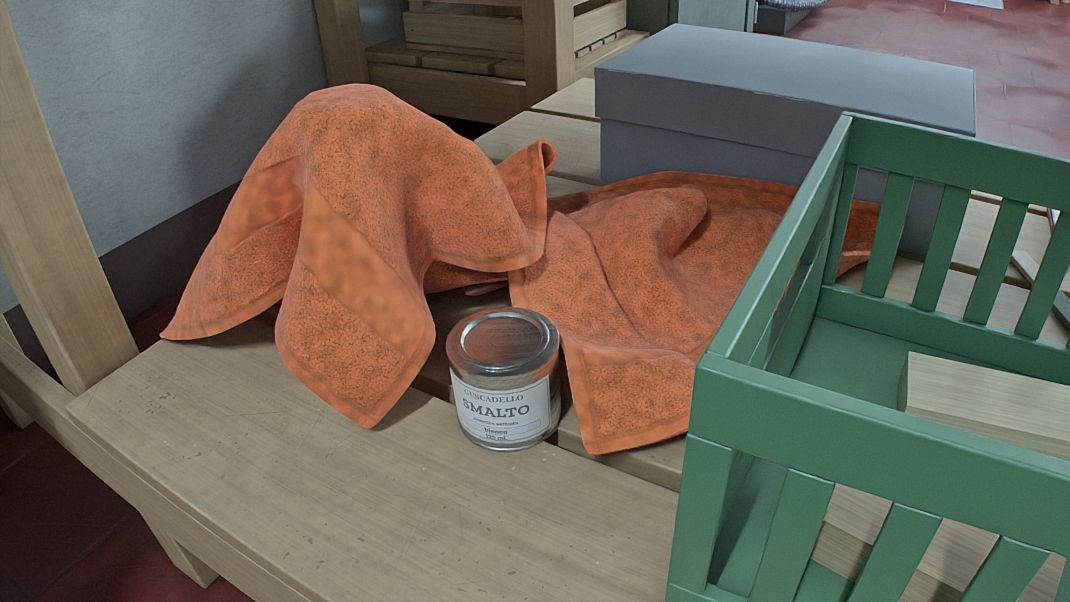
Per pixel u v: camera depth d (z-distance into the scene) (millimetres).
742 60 609
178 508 365
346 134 346
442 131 379
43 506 631
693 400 214
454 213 404
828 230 403
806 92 533
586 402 370
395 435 389
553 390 373
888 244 416
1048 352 389
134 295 910
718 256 516
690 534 250
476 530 334
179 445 381
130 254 889
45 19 696
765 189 575
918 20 2401
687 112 574
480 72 1023
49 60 716
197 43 894
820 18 2360
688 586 268
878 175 522
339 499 350
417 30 1083
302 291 348
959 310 472
